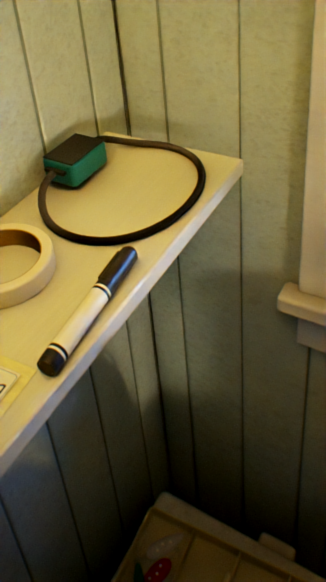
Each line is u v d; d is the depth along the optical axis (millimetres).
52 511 812
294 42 591
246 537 947
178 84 695
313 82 584
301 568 900
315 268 697
